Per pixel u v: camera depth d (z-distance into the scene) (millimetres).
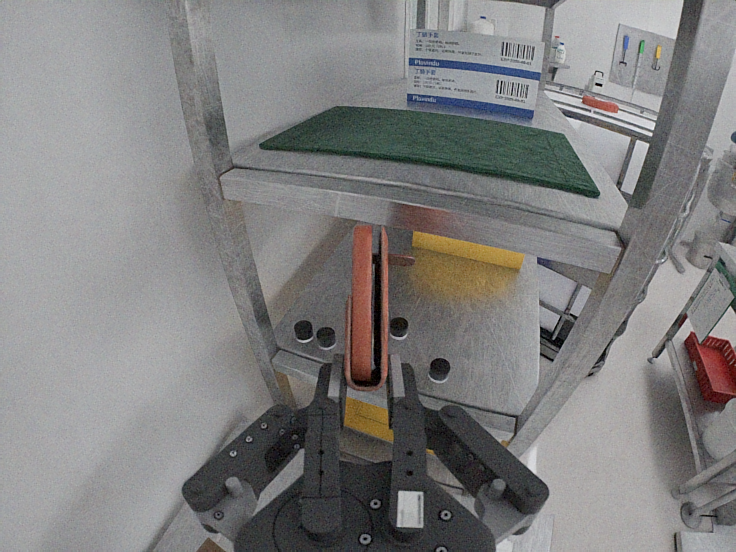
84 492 283
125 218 318
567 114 1022
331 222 852
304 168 320
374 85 905
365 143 369
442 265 689
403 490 94
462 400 445
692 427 988
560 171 316
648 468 1058
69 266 261
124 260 327
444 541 83
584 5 1872
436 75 559
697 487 836
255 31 421
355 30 708
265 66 469
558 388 321
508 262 675
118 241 315
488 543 81
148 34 271
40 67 182
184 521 411
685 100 141
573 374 302
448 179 296
